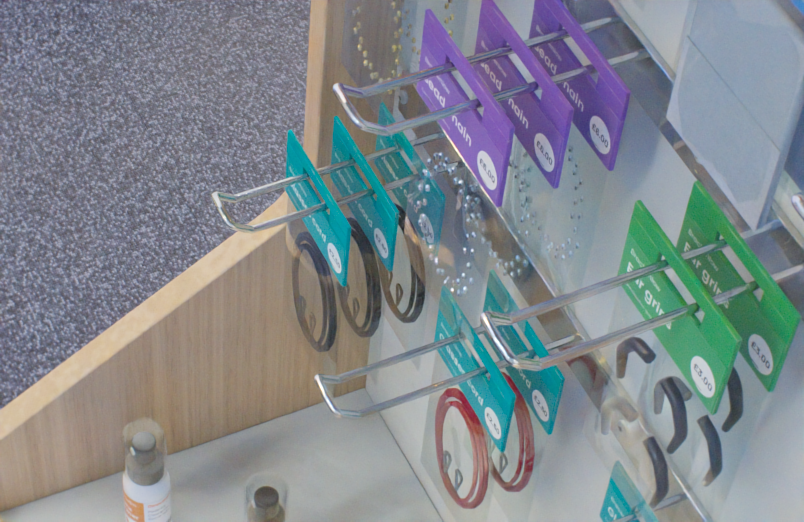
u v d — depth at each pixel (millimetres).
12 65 2275
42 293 2056
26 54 2288
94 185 2161
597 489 969
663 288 718
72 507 1190
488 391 915
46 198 2143
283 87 2282
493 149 757
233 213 2149
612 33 801
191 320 1129
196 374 1171
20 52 2290
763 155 621
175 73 2285
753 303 713
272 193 2173
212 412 1210
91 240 2109
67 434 1156
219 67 2296
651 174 816
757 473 808
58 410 1134
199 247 2114
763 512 813
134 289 2069
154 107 2246
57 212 2131
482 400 926
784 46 591
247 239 1111
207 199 2160
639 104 799
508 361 668
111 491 1200
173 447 1219
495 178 764
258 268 1122
